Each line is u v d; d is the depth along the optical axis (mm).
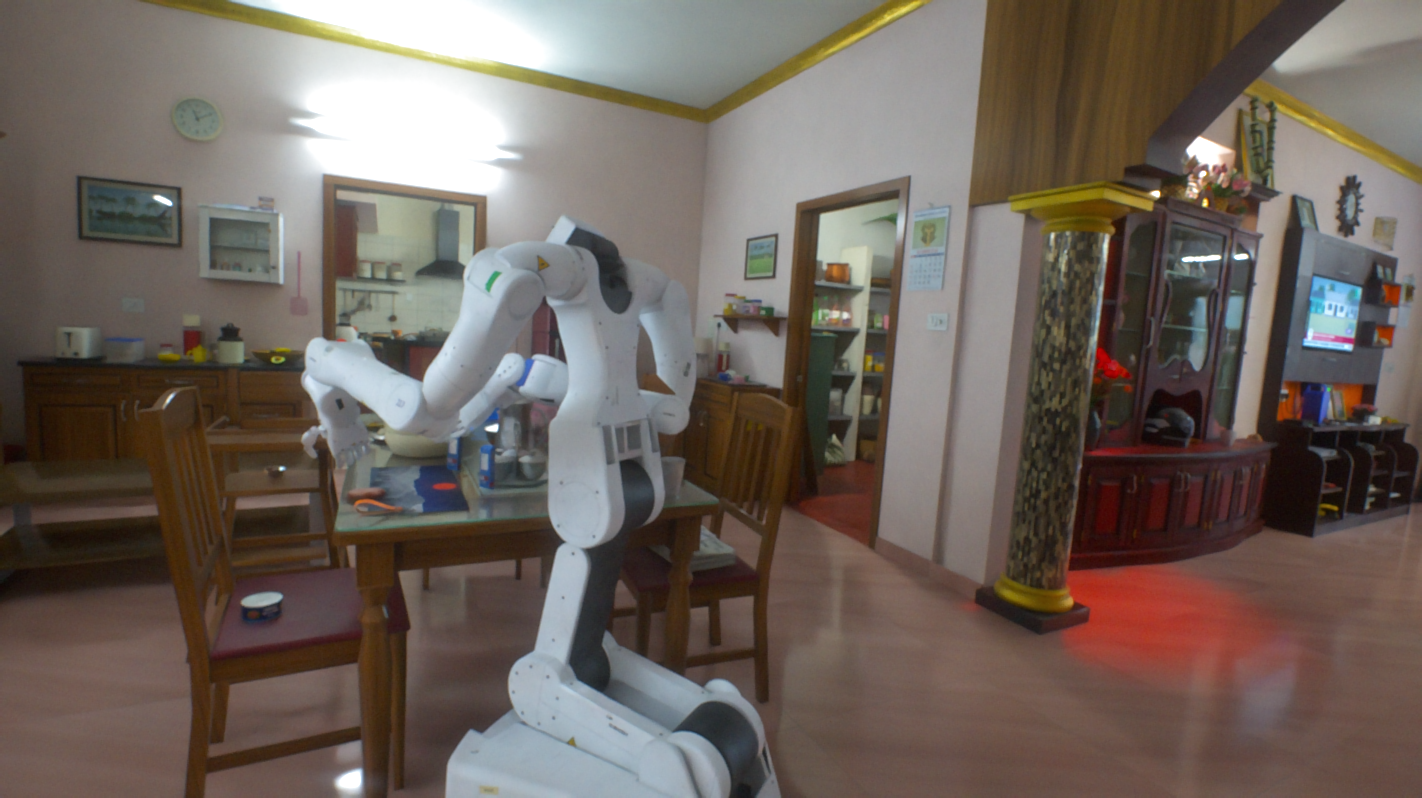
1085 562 3573
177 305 4106
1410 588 3558
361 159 4483
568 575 1293
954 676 2347
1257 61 2212
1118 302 3637
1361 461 4944
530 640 2415
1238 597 3288
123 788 1528
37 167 3708
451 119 4714
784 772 1775
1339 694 2348
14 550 2474
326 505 2290
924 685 2274
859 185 3854
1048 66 2749
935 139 3322
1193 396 4326
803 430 4620
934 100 3328
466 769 1180
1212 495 3911
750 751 1235
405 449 1949
